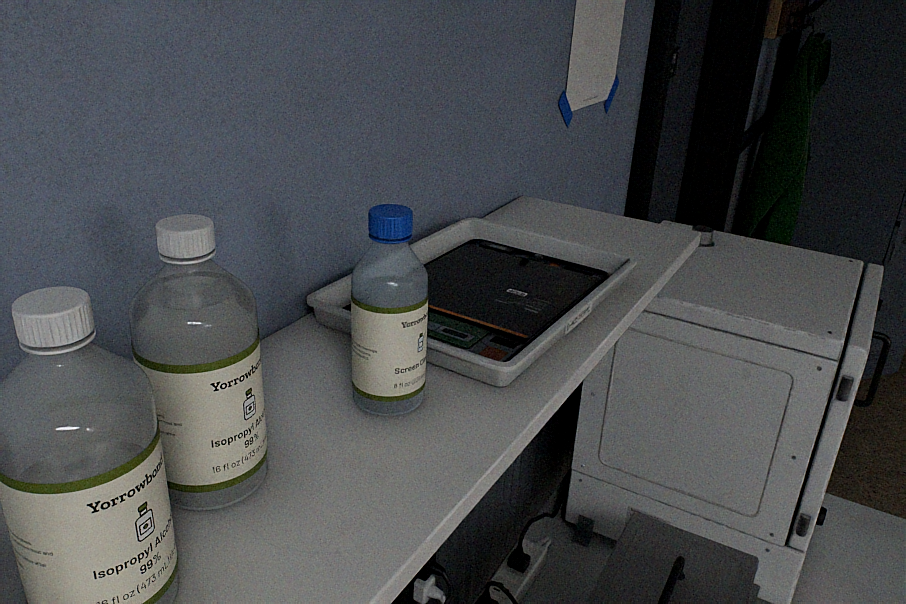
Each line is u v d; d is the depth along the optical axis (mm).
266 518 458
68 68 451
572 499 1307
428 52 782
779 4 2311
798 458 1077
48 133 451
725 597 897
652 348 1133
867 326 1043
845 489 2912
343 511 467
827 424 1040
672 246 912
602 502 1277
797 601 1208
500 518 1286
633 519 1014
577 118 1196
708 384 1107
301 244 681
